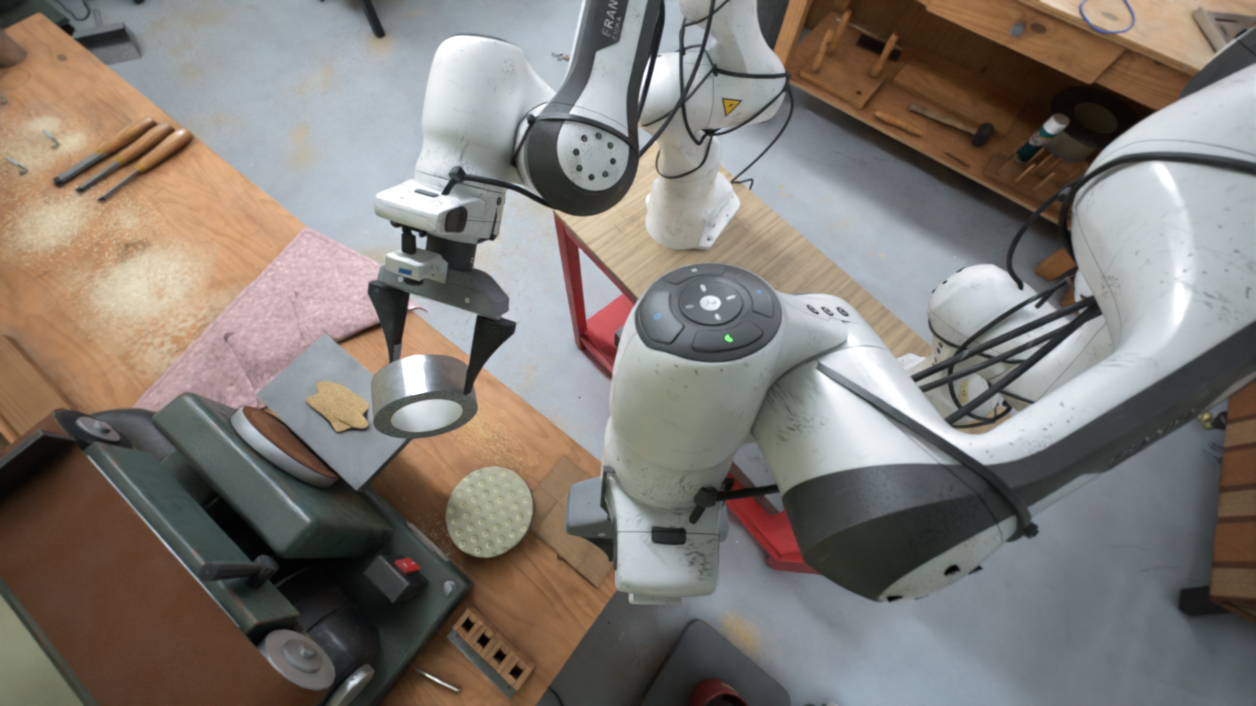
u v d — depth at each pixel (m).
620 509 0.311
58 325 0.919
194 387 0.855
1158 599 1.521
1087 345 0.509
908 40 2.282
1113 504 1.630
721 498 0.305
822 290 1.022
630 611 1.468
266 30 2.408
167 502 0.482
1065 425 0.218
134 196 1.037
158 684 0.404
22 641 0.636
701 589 0.297
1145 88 1.380
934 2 1.519
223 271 0.973
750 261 1.045
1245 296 0.211
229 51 2.344
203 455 0.572
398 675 0.694
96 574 0.433
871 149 2.214
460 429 0.863
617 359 0.265
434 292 0.501
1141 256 0.242
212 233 1.007
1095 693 1.419
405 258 0.437
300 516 0.550
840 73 2.066
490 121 0.442
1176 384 0.209
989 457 0.222
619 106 0.408
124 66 2.287
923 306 1.905
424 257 0.448
